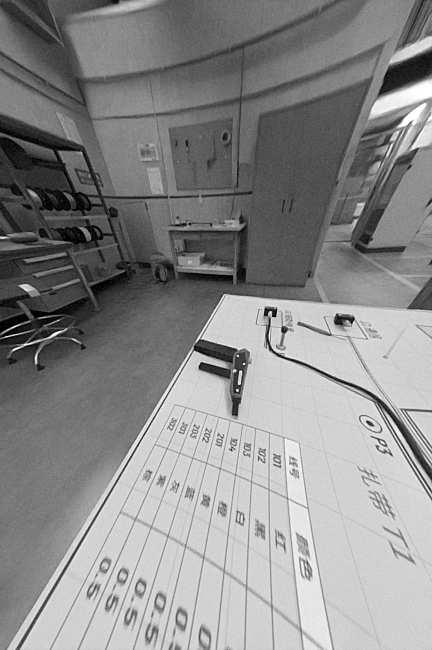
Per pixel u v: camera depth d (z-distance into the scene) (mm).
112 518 211
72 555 198
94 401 1286
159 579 182
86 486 931
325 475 230
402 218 3770
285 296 2552
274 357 390
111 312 2342
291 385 331
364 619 173
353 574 185
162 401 313
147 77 2533
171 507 212
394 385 331
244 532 197
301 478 227
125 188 3267
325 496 217
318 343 424
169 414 294
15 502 929
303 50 2134
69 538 822
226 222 2747
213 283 3081
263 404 302
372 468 238
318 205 2247
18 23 2369
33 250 1746
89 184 2940
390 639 169
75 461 1014
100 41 2568
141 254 3851
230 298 642
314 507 210
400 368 362
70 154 2711
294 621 169
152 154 2861
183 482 227
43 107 2481
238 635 166
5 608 746
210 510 208
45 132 2075
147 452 253
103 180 3147
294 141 2059
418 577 188
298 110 1966
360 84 1833
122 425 1138
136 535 200
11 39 2310
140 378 1427
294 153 2098
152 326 2035
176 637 167
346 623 171
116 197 3389
